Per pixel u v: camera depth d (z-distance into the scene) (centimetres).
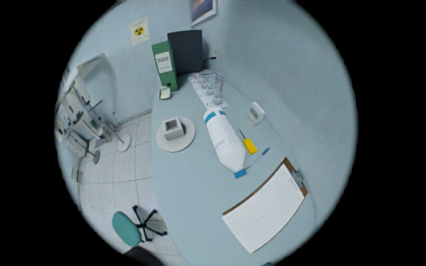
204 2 30.4
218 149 25.1
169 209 18.8
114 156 109.3
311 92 15.1
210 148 32.1
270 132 35.5
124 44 61.6
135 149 122.3
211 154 30.7
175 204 20.1
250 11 16.1
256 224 14.1
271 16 10.9
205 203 20.7
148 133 142.7
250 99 49.1
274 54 22.9
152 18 51.7
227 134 25.4
